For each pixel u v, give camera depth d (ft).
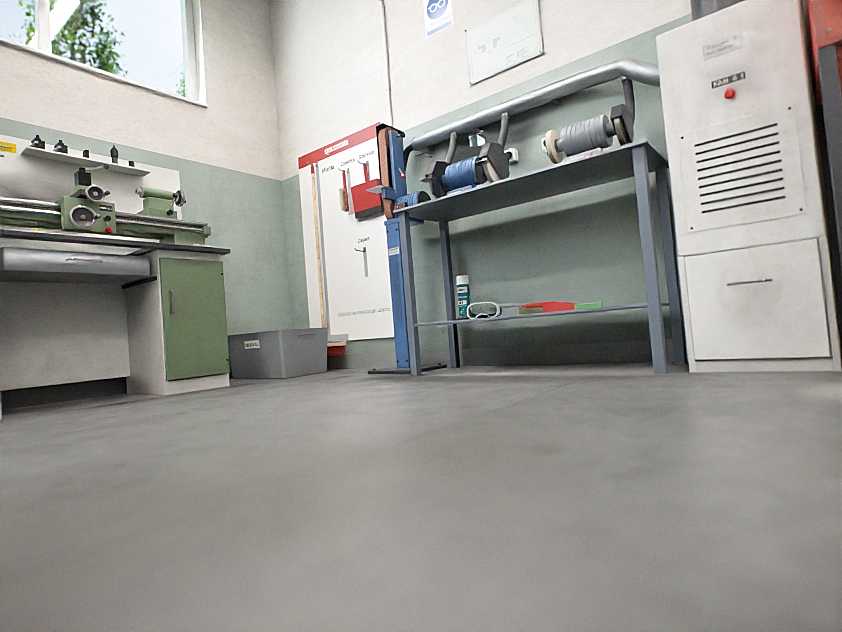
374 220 10.794
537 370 7.520
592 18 7.851
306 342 10.367
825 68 4.542
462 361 9.458
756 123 5.403
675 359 6.894
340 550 1.724
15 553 1.931
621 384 5.283
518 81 8.663
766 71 5.349
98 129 9.557
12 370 7.873
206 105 11.295
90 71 9.534
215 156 11.448
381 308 10.708
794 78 5.201
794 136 5.201
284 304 12.589
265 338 10.133
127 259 8.131
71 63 9.229
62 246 8.710
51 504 2.549
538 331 8.505
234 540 1.887
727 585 1.317
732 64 5.540
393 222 9.426
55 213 7.641
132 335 9.130
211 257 9.219
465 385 6.321
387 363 10.653
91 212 7.723
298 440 3.681
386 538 1.794
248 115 12.248
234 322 11.452
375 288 10.808
